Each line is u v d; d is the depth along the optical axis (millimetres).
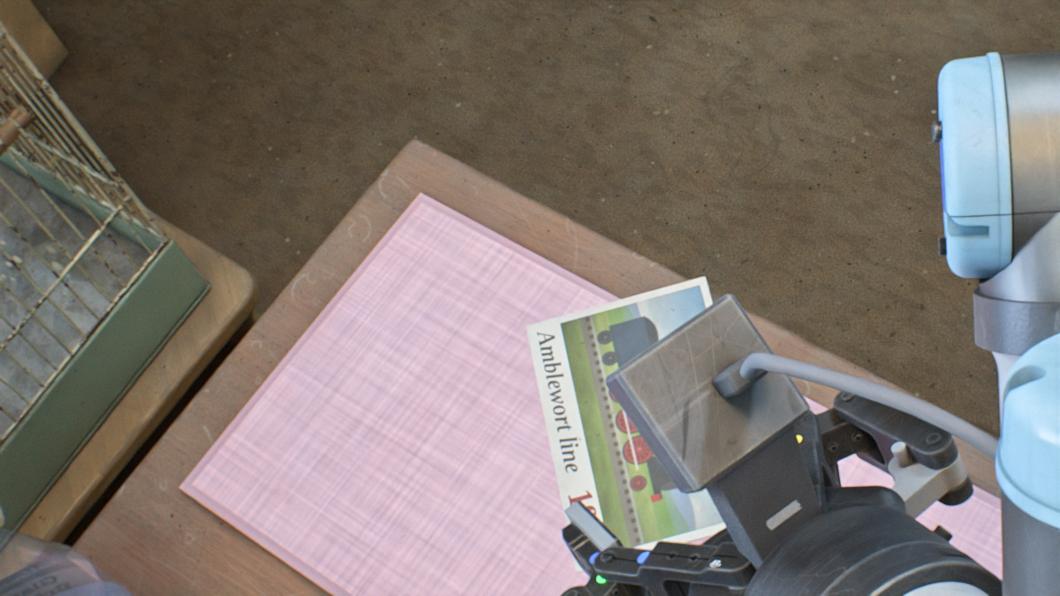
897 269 1763
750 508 458
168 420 1041
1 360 1008
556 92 1947
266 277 1856
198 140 1976
